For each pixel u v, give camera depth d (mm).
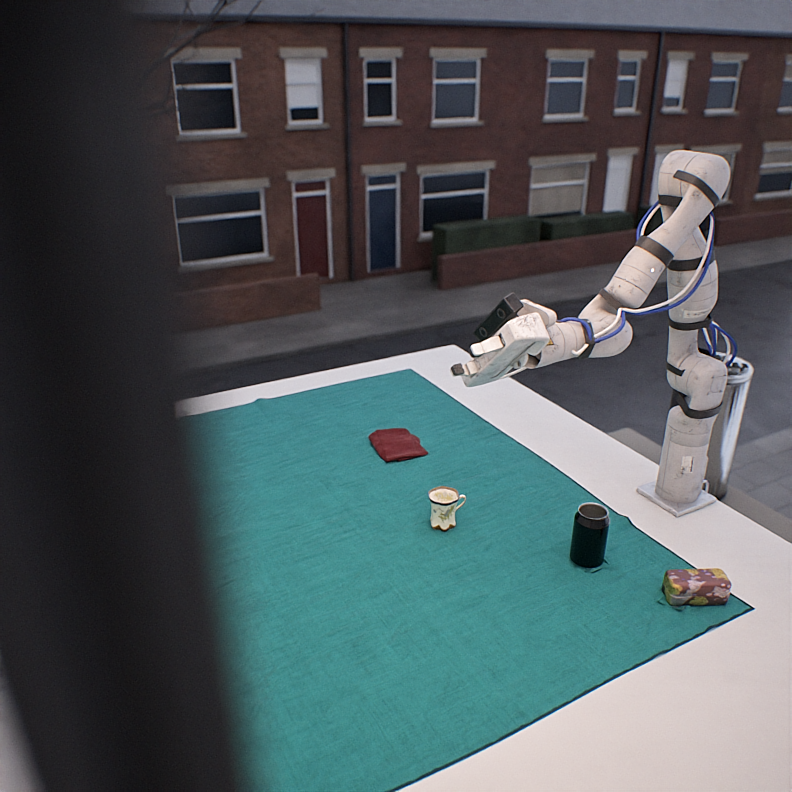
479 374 1242
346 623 1273
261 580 1378
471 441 1875
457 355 2414
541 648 1217
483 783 989
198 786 98
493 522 1549
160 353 73
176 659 89
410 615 1291
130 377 73
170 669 89
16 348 73
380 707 1107
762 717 1084
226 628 90
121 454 76
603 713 1095
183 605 86
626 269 1288
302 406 2064
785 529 3046
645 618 1281
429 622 1272
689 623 1268
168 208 68
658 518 1561
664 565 1415
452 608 1307
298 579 1381
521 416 2006
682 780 989
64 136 62
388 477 1716
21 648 78
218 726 96
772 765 1008
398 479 1708
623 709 1102
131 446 75
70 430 79
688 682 1148
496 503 1615
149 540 81
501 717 1089
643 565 1415
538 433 1916
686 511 1571
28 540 74
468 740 1052
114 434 75
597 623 1271
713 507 1598
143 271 69
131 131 64
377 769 1009
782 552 1450
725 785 981
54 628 79
